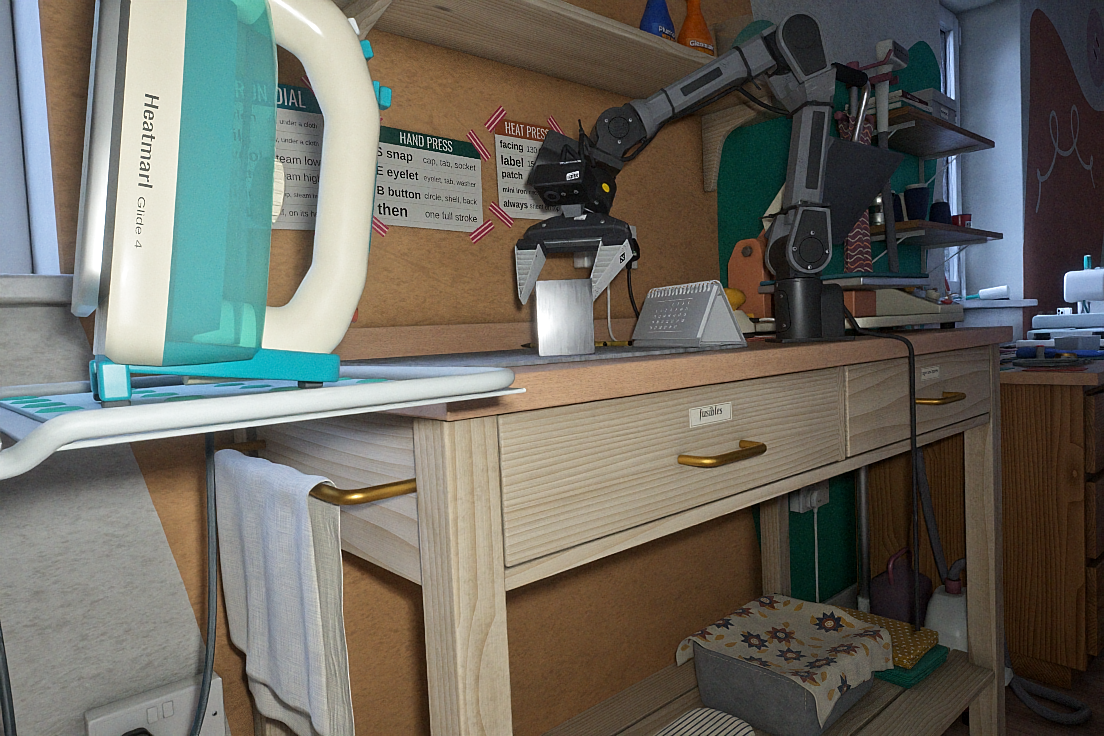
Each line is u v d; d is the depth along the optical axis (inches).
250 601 27.16
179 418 10.22
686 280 61.89
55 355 31.94
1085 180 151.80
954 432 48.10
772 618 54.50
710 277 64.18
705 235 63.65
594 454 25.24
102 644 33.21
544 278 51.10
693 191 62.47
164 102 12.55
